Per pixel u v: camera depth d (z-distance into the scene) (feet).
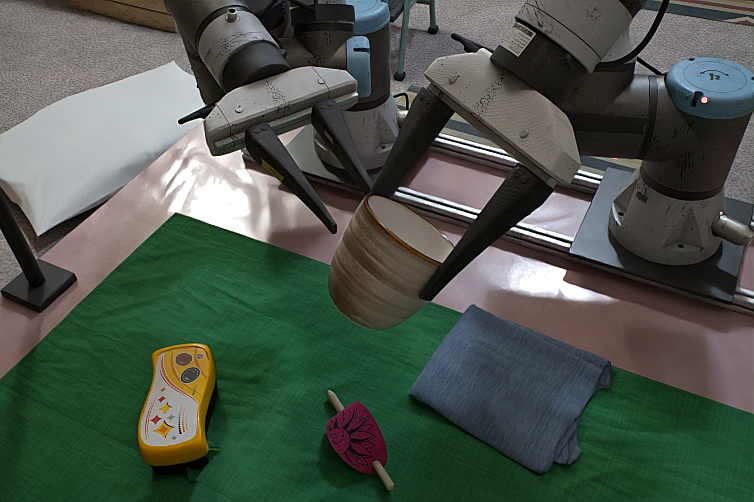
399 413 2.414
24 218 6.747
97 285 2.877
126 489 2.249
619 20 1.505
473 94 1.629
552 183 1.520
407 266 1.609
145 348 2.640
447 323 2.687
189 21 2.141
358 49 2.422
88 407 2.463
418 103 1.744
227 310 2.760
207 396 2.335
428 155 3.429
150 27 9.354
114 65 8.693
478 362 2.493
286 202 3.210
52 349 2.648
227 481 2.255
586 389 2.438
